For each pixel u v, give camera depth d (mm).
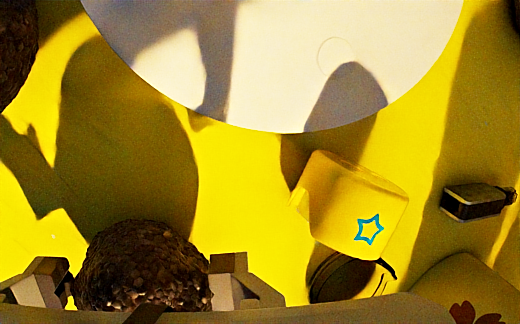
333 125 165
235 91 147
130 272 124
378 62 161
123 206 167
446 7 163
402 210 156
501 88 216
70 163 153
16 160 145
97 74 145
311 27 147
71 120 147
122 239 136
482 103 214
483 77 207
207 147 170
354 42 155
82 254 169
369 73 162
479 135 222
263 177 184
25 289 126
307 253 208
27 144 144
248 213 188
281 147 181
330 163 155
